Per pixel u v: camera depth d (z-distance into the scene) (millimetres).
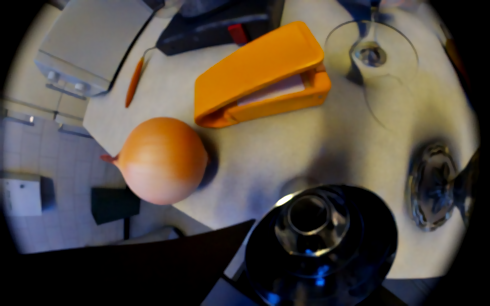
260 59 76
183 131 96
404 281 244
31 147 424
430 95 57
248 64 81
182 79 176
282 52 68
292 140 113
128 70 283
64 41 128
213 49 164
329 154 100
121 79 294
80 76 213
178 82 179
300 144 110
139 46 294
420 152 62
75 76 199
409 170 68
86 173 1012
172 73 189
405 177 69
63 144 742
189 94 165
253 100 100
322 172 101
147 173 77
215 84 96
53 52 115
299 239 63
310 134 108
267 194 115
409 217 60
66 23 107
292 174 110
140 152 77
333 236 52
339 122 100
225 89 90
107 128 276
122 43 286
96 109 377
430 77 55
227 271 981
